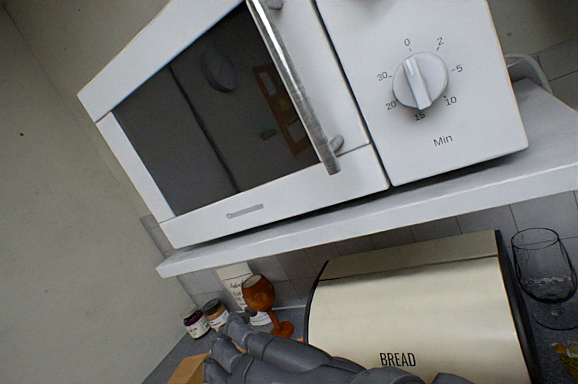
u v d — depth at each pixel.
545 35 0.510
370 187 0.315
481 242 0.584
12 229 0.870
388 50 0.257
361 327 0.588
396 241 0.770
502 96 0.239
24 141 0.944
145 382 1.023
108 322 1.000
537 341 0.566
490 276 0.512
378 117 0.283
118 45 0.871
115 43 0.872
